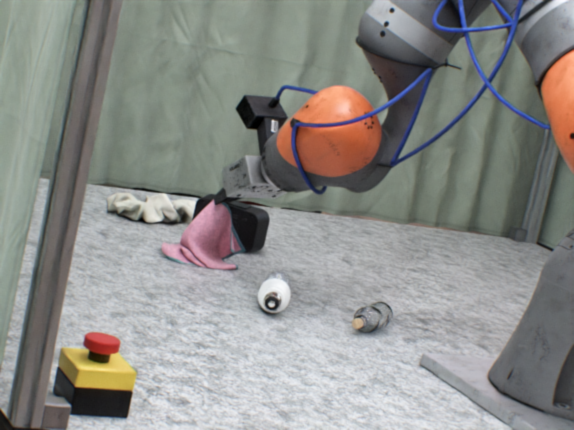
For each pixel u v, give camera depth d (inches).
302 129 85.93
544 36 79.19
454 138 127.03
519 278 114.30
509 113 128.73
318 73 120.50
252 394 71.73
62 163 58.42
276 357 78.87
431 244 120.25
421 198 128.01
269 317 86.68
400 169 125.47
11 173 61.86
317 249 108.59
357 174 86.62
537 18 79.65
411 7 83.86
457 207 129.27
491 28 80.29
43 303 59.56
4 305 59.43
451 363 82.43
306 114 86.08
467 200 129.03
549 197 131.91
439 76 125.23
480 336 93.18
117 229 100.73
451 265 113.53
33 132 58.63
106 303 81.98
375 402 74.74
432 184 127.78
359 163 85.95
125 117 115.00
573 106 75.47
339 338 85.44
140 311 81.90
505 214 130.76
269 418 68.74
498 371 79.75
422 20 83.83
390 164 87.18
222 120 117.52
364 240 115.80
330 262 105.16
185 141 117.47
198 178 118.64
